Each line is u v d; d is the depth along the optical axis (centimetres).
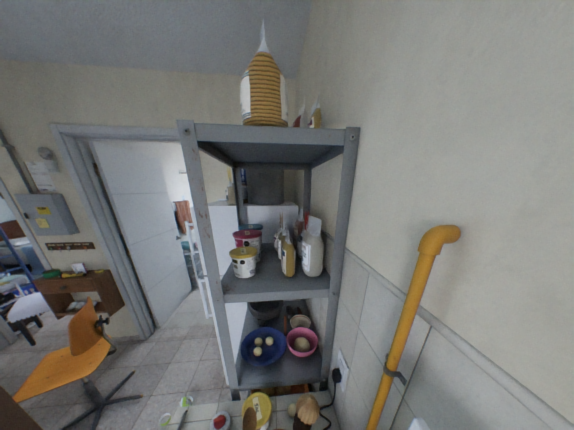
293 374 71.9
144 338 201.8
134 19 84.4
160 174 226.4
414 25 24.1
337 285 54.4
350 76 43.3
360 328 42.7
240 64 114.5
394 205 29.3
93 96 121.7
